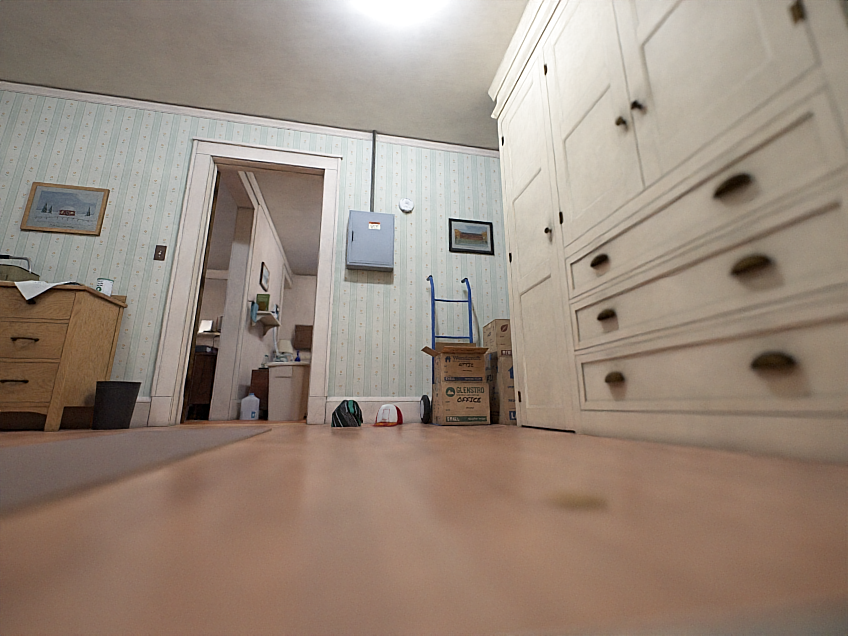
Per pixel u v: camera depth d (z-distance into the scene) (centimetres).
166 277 262.2
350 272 290.8
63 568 28.9
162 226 270.0
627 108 140.7
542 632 20.5
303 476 66.5
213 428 216.0
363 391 271.1
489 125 315.7
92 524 39.8
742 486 56.6
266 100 288.8
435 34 238.1
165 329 251.7
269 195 418.7
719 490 54.0
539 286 201.9
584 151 167.5
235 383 353.3
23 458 87.5
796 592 24.7
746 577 26.8
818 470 69.9
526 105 227.6
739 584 25.8
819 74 82.3
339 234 296.5
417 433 168.8
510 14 226.2
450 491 54.3
